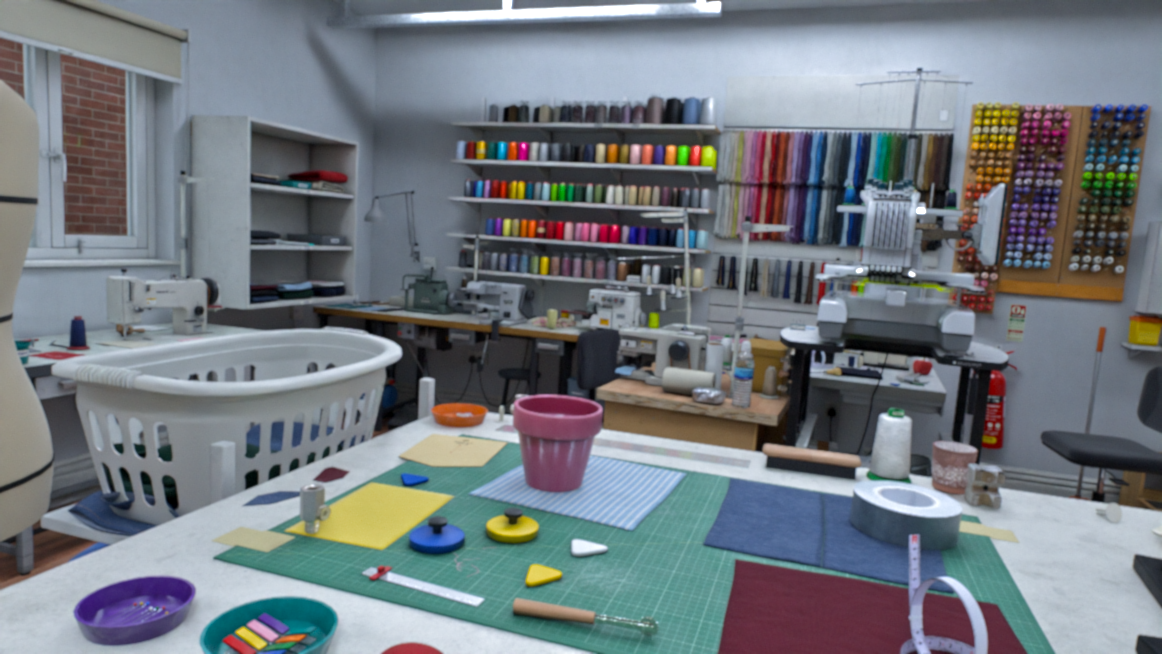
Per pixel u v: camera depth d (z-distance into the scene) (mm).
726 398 2909
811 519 1063
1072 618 823
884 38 4025
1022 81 3838
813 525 1040
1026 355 3953
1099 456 3169
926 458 2901
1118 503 3837
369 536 913
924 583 703
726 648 708
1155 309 3622
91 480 3251
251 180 3696
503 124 4514
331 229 4453
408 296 4654
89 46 3108
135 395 1126
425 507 1019
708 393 2772
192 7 3595
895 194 2492
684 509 1077
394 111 5025
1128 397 3823
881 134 4001
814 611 793
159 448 1275
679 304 4527
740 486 1190
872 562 928
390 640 693
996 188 2451
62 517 1222
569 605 775
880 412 4216
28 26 2870
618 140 4471
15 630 670
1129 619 830
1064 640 773
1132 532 1108
